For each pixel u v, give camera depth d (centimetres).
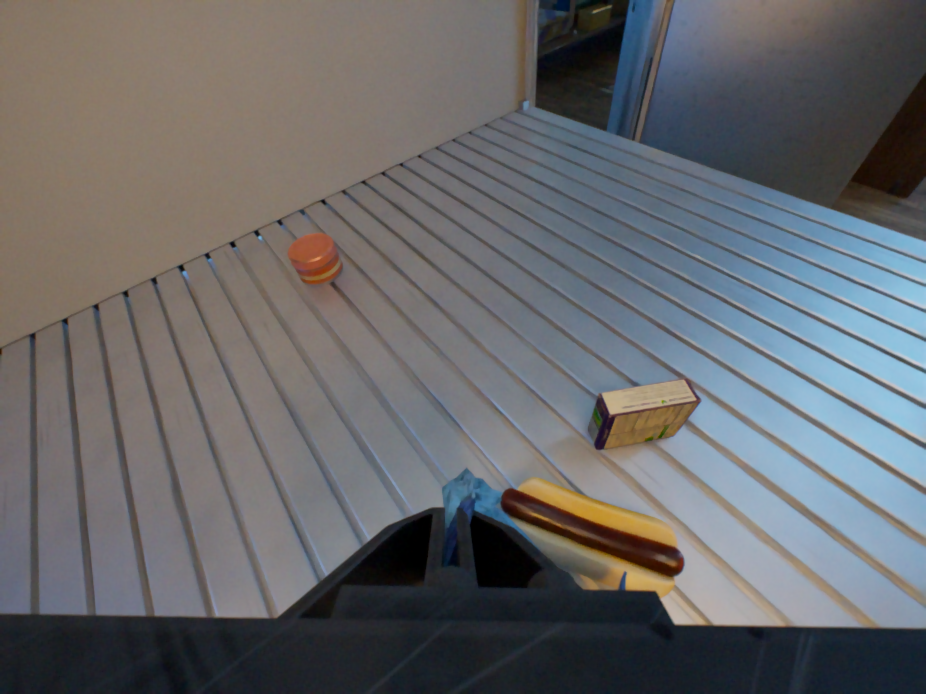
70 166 55.3
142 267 67.8
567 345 50.1
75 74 50.6
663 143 116.8
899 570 32.1
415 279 61.4
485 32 79.9
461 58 80.1
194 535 41.7
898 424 39.4
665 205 65.8
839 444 38.8
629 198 68.2
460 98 85.2
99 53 50.8
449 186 77.4
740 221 61.1
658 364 48.2
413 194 78.5
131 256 65.9
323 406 48.6
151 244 66.6
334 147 75.3
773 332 47.8
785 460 38.5
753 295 51.7
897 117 156.9
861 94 94.8
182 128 60.2
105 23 49.7
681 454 40.0
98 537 41.6
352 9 64.3
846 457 38.0
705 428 41.4
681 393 36.3
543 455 42.0
